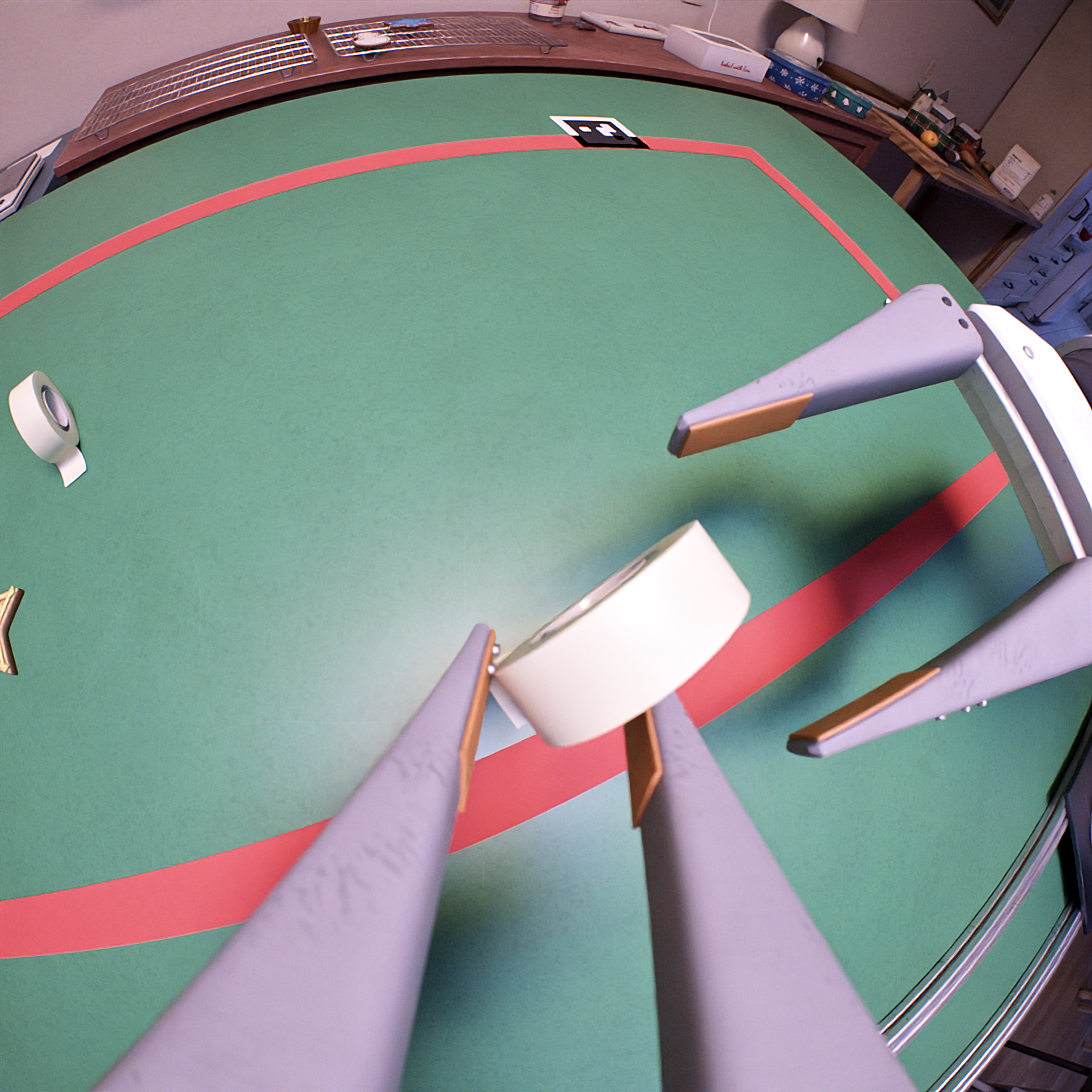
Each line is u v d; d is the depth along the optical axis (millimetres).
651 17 845
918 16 791
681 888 55
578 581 246
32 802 151
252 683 203
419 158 371
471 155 383
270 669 207
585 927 185
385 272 306
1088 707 277
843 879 205
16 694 169
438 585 235
